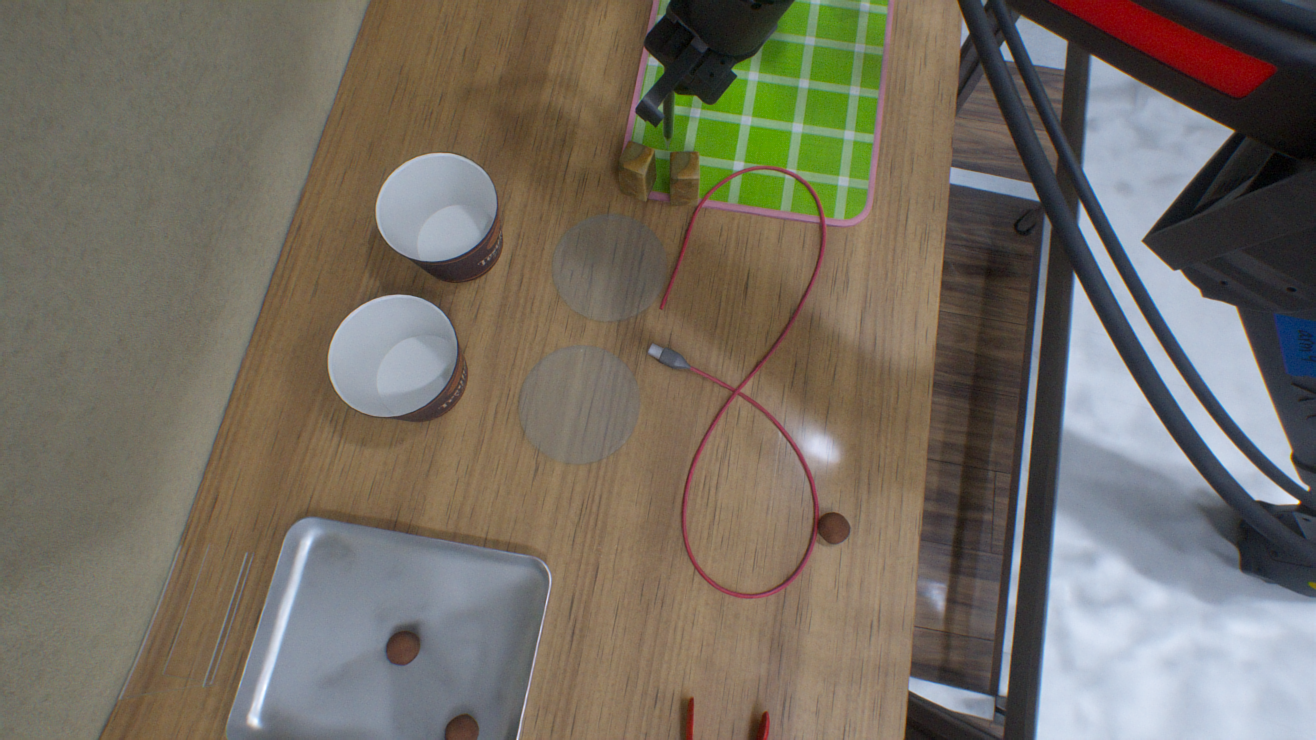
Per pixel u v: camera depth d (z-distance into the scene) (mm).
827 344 619
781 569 569
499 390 608
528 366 614
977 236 1574
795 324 624
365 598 562
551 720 540
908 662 552
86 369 464
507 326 623
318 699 542
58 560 473
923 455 594
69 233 436
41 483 450
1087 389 587
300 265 638
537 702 544
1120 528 557
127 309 487
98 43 437
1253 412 582
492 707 541
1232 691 528
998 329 1517
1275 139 290
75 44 425
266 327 623
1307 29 239
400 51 699
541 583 561
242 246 593
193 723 540
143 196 483
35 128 410
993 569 1387
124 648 543
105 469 493
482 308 628
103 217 456
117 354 485
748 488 586
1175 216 355
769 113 676
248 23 554
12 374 420
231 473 589
